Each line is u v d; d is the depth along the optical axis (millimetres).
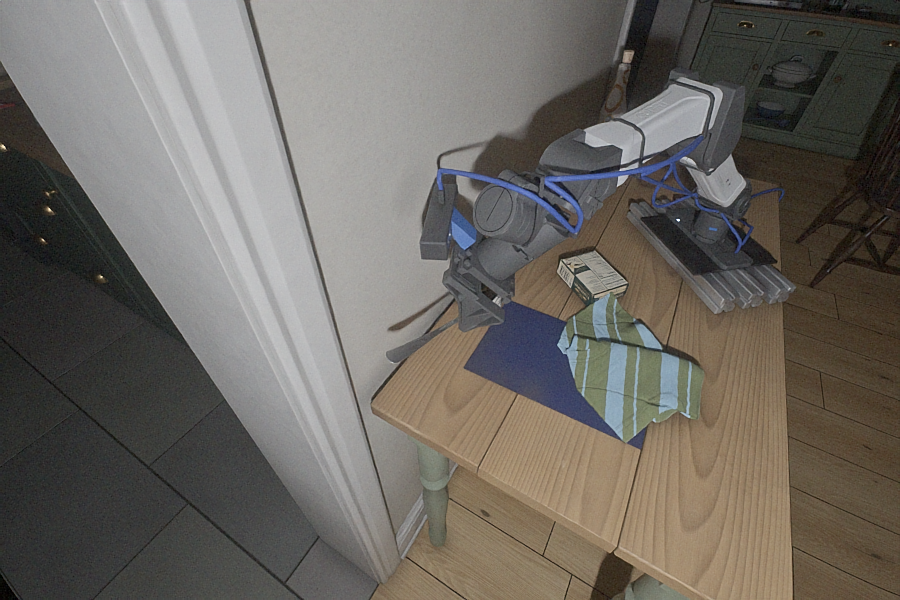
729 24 3003
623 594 743
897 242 2052
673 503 517
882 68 2743
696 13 3428
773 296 785
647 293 805
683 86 511
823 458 1358
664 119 476
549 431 586
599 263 812
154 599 1031
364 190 454
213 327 442
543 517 1202
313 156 372
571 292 806
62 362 1549
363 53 381
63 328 1670
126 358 1571
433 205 496
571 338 705
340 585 1066
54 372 1515
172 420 1390
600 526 495
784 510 514
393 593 1057
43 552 1092
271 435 627
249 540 1135
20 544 1100
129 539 1127
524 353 685
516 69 698
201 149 266
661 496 523
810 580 1102
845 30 2729
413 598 1050
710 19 3039
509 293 525
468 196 707
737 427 597
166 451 1314
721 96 499
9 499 1185
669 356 639
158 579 1062
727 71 3173
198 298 409
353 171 427
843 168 2977
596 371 647
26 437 1328
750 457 564
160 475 1256
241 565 1091
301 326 409
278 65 310
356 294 511
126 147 289
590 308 755
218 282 353
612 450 567
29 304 1761
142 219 358
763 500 523
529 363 670
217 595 1042
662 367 628
